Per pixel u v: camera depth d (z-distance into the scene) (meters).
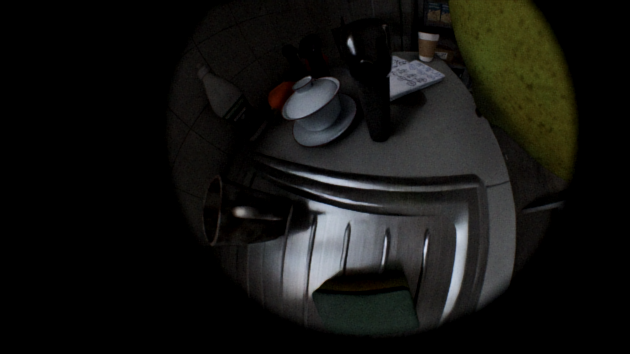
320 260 0.076
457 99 0.186
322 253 0.082
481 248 0.050
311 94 0.127
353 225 0.102
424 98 0.197
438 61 0.297
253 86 0.245
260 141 0.199
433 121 0.164
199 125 0.088
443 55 0.927
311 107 0.121
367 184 0.122
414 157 0.136
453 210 0.089
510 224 0.050
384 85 0.084
